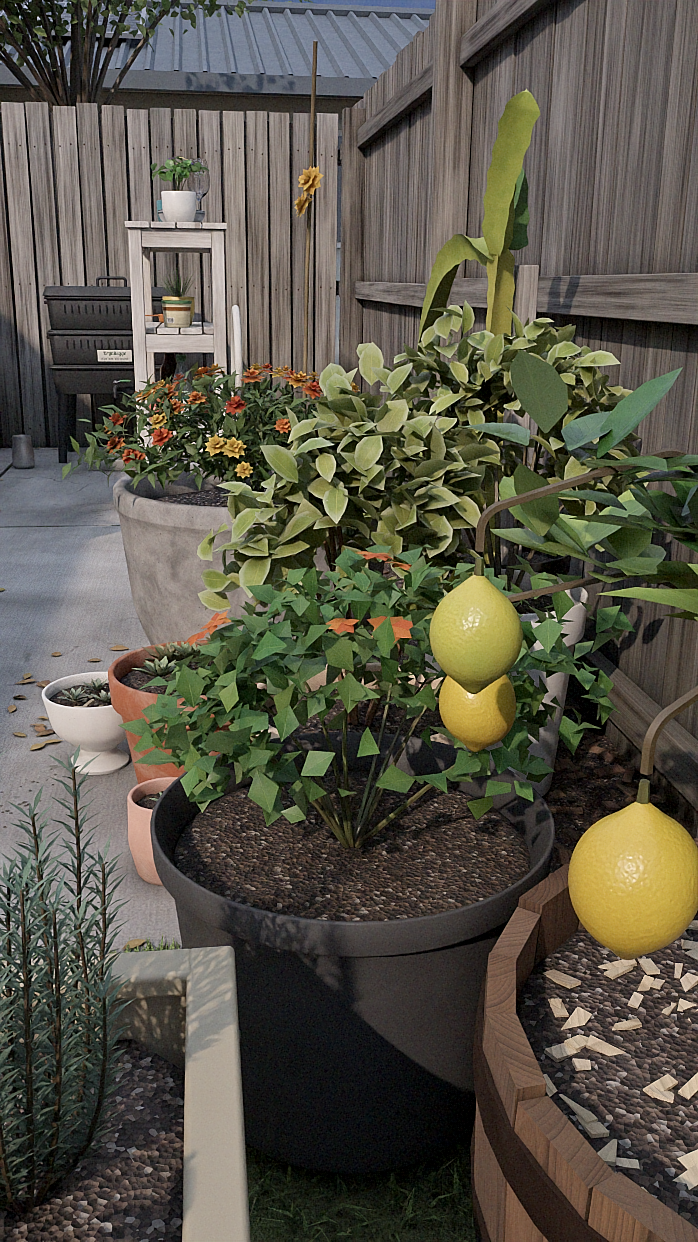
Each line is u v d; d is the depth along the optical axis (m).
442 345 3.043
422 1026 0.951
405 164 3.785
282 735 0.870
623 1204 0.576
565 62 2.150
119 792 1.762
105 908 0.678
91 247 5.173
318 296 5.376
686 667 1.677
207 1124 0.642
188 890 0.940
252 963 0.937
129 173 5.113
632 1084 0.738
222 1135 0.634
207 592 1.310
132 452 1.811
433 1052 0.970
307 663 0.887
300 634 0.964
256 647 0.943
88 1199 0.657
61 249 5.158
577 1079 0.741
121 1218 0.646
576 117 2.090
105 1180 0.671
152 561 1.868
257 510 1.250
